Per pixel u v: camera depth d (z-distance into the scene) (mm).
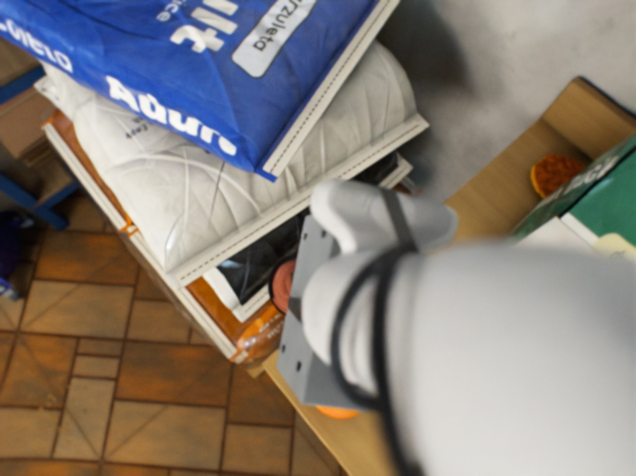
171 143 576
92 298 1460
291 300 349
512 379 72
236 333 896
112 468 1294
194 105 486
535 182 645
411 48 876
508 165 676
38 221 1547
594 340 68
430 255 132
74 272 1488
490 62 745
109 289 1471
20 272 1485
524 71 703
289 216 635
